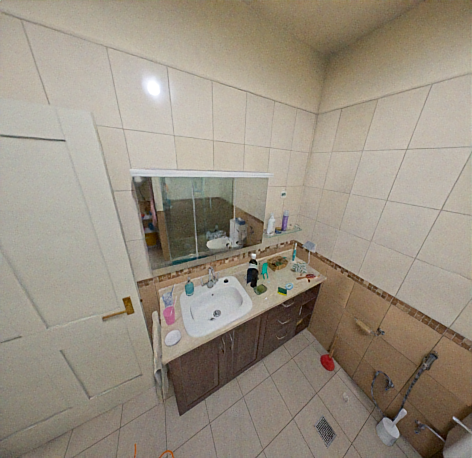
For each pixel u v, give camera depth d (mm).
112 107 772
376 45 1028
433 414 1014
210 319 1209
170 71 835
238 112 1079
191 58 865
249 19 938
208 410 1248
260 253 1684
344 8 898
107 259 854
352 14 930
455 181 821
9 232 664
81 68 686
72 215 737
